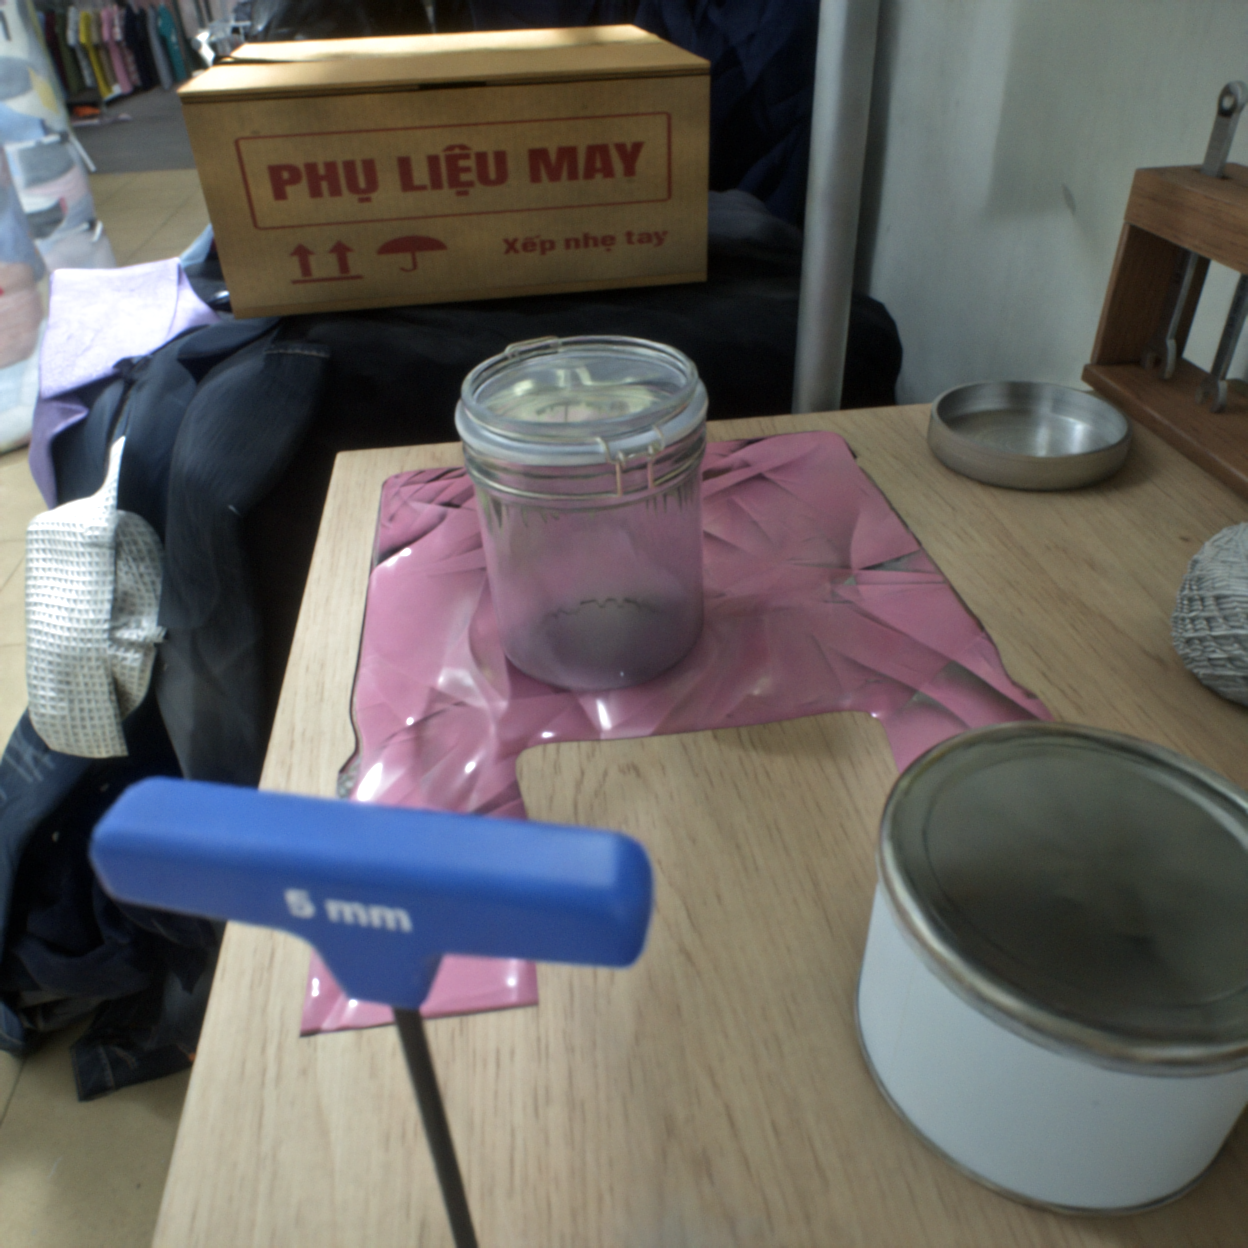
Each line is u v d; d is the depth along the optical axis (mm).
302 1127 272
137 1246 966
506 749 393
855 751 387
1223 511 529
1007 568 490
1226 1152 259
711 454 600
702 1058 285
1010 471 548
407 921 152
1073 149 847
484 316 788
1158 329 643
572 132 757
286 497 778
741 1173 259
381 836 153
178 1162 265
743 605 470
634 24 1121
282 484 774
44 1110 1081
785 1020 294
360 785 379
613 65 745
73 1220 988
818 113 575
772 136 1201
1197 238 556
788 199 1248
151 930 956
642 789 373
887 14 1198
